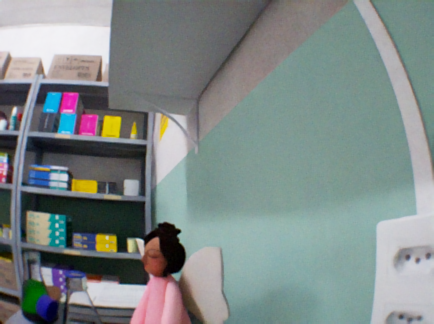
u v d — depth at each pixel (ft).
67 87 4.991
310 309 0.823
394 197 0.582
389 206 0.595
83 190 4.495
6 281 3.039
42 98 5.241
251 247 1.337
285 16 1.144
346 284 0.691
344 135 0.799
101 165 5.897
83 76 4.991
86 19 6.389
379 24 0.584
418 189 0.480
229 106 1.769
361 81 0.721
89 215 5.444
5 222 4.335
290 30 1.108
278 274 1.072
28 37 5.660
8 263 3.213
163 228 0.889
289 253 1.022
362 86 0.718
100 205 5.628
